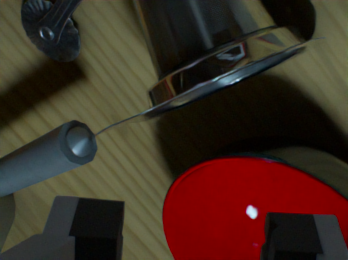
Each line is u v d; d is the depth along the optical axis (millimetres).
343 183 318
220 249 399
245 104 380
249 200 399
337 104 355
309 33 340
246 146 333
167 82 297
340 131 363
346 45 335
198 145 410
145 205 459
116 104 421
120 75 407
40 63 429
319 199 383
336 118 360
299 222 152
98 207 151
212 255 396
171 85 296
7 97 459
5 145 487
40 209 510
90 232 143
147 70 396
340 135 365
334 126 363
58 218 146
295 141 338
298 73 355
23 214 522
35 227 524
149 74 397
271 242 148
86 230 143
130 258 496
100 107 428
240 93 377
